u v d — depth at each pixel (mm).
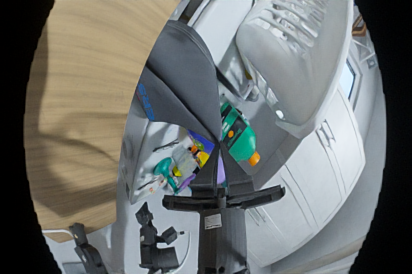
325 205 339
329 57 85
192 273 400
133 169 337
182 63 170
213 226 85
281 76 173
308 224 411
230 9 166
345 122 254
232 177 110
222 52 258
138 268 260
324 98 102
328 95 95
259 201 111
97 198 153
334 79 79
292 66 151
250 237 680
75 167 75
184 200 116
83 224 117
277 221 566
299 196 480
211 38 200
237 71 400
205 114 168
